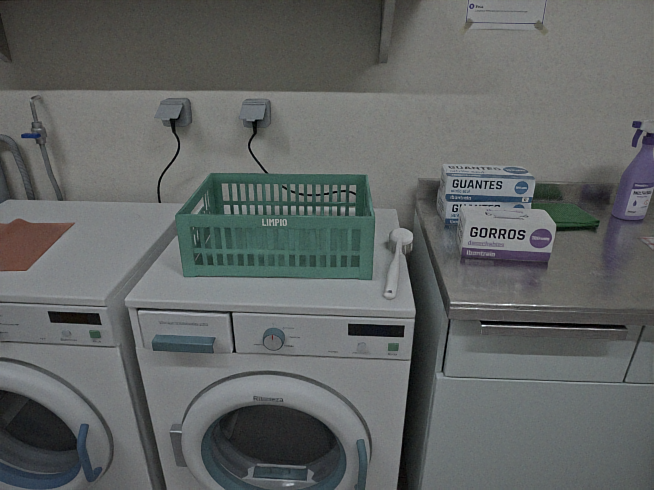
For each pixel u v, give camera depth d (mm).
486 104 1359
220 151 1465
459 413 1076
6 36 1351
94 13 1313
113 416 1131
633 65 1290
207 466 1134
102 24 1324
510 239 1056
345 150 1442
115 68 1375
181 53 1347
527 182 1199
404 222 1532
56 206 1448
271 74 1358
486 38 1284
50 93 1417
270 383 1018
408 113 1383
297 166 1472
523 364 1007
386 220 1359
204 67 1360
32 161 1515
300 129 1422
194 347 986
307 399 1013
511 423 1081
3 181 1513
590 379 1014
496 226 1048
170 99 1375
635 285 976
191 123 1433
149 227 1306
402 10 1267
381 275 1071
